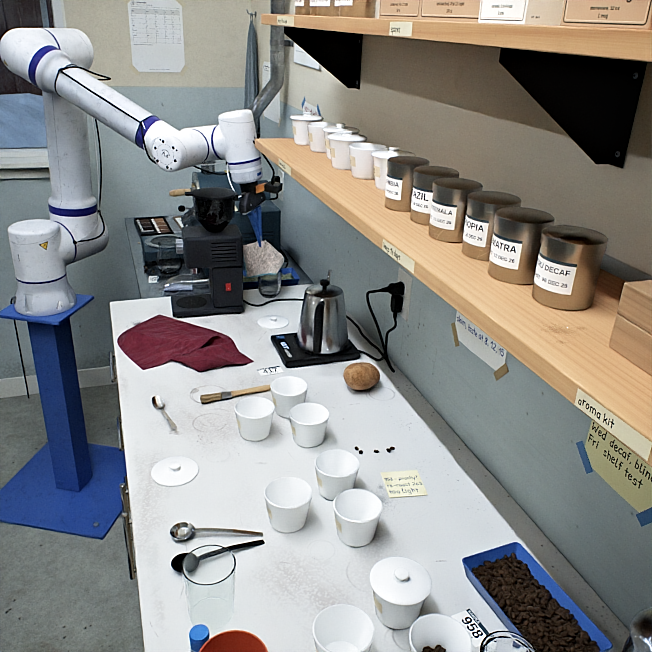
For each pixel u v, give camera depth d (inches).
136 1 103.47
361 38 66.74
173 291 86.63
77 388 95.39
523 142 43.61
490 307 31.92
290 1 88.48
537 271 32.55
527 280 34.76
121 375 63.20
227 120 72.04
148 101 110.25
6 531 92.24
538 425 45.37
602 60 33.48
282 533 44.80
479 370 52.05
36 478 102.07
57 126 81.67
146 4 104.07
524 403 46.68
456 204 39.93
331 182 54.73
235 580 40.93
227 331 72.85
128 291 123.03
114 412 120.44
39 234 81.66
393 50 60.53
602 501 39.98
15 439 111.78
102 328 124.43
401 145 61.04
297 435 53.33
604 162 36.21
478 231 37.57
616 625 38.98
